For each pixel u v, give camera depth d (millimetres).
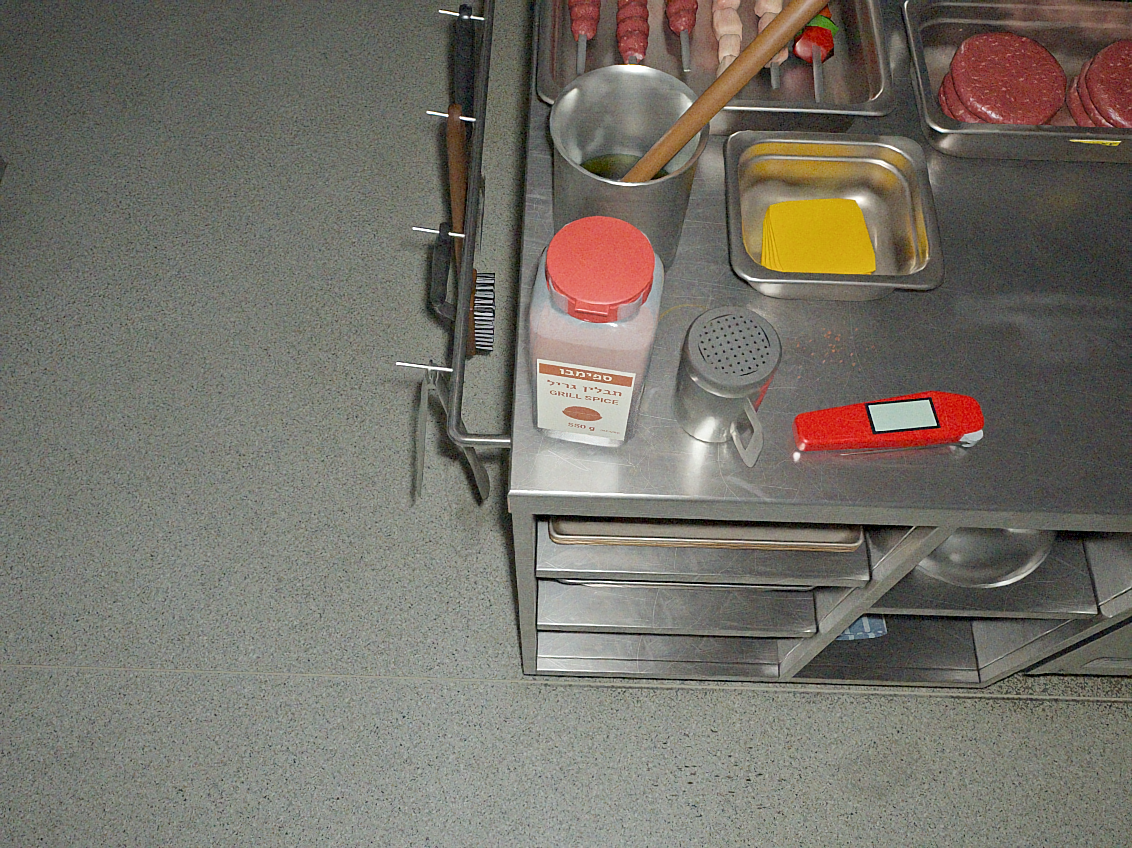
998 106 876
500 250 1958
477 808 1475
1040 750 1528
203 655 1574
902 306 830
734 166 814
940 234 866
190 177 2031
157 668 1563
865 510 753
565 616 1208
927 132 893
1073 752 1528
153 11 2257
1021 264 853
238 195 2011
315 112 2121
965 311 829
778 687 1567
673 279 839
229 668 1566
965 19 925
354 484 1717
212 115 2112
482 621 1608
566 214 768
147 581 1630
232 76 2166
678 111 756
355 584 1633
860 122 927
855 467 759
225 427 1765
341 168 2049
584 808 1478
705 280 839
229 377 1812
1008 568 1089
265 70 2176
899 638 1425
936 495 749
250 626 1598
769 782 1500
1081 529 777
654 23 982
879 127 924
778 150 839
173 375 1812
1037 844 1465
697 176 892
